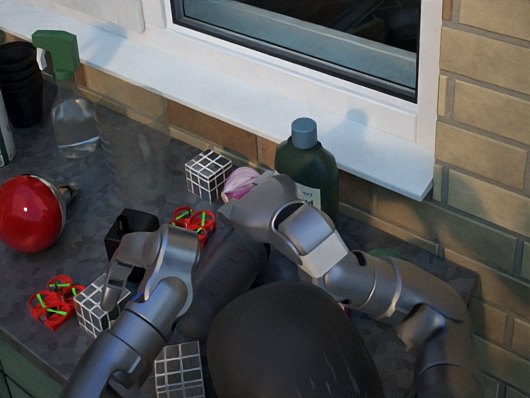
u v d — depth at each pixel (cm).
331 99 123.0
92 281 115.3
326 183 106.5
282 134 122.4
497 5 92.1
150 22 144.7
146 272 86.5
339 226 121.7
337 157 116.3
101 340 79.5
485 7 93.3
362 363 51.7
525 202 101.3
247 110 128.4
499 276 109.5
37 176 120.4
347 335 53.0
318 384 49.5
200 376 93.0
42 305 109.4
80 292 111.8
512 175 100.8
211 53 137.2
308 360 50.5
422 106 112.0
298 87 126.7
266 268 115.0
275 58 129.9
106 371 76.3
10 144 141.5
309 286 58.0
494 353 116.3
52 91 163.6
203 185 127.7
